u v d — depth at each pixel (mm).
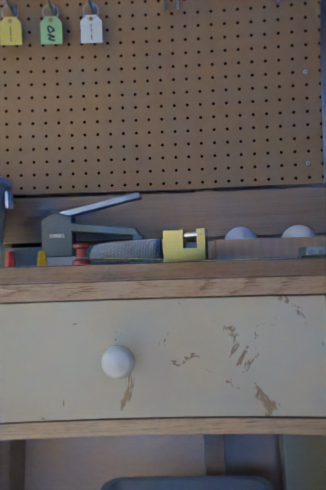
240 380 519
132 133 957
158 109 958
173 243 781
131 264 501
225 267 496
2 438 528
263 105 949
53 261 855
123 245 657
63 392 527
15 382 530
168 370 523
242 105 951
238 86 953
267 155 942
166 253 784
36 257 932
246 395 518
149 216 949
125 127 959
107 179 954
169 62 963
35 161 963
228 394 519
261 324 522
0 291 507
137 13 972
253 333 521
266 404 516
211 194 946
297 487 863
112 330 529
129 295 500
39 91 971
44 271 505
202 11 966
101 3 976
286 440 868
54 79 971
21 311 534
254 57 956
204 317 525
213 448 934
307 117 943
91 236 951
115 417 523
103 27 973
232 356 521
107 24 973
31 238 956
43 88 971
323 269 492
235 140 947
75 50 973
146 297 500
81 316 531
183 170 948
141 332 527
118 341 528
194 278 498
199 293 497
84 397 525
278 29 957
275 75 951
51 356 530
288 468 865
